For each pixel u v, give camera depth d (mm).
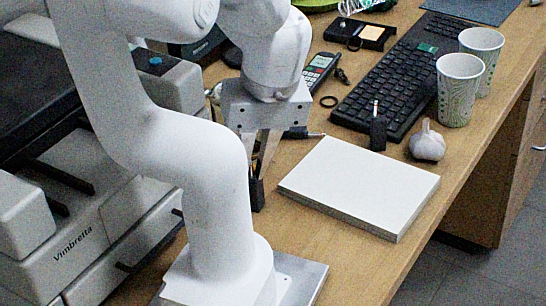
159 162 739
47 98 928
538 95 1634
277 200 1079
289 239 1013
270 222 1043
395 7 1544
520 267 1899
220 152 719
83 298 889
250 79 850
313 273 939
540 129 1842
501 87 1277
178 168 730
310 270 943
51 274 829
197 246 802
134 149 750
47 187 890
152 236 978
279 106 890
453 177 1094
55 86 947
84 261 874
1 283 865
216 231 774
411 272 1910
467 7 1516
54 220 841
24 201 765
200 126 735
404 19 1499
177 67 960
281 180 1115
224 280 828
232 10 711
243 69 857
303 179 1083
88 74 696
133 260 957
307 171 1098
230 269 818
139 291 955
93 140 962
